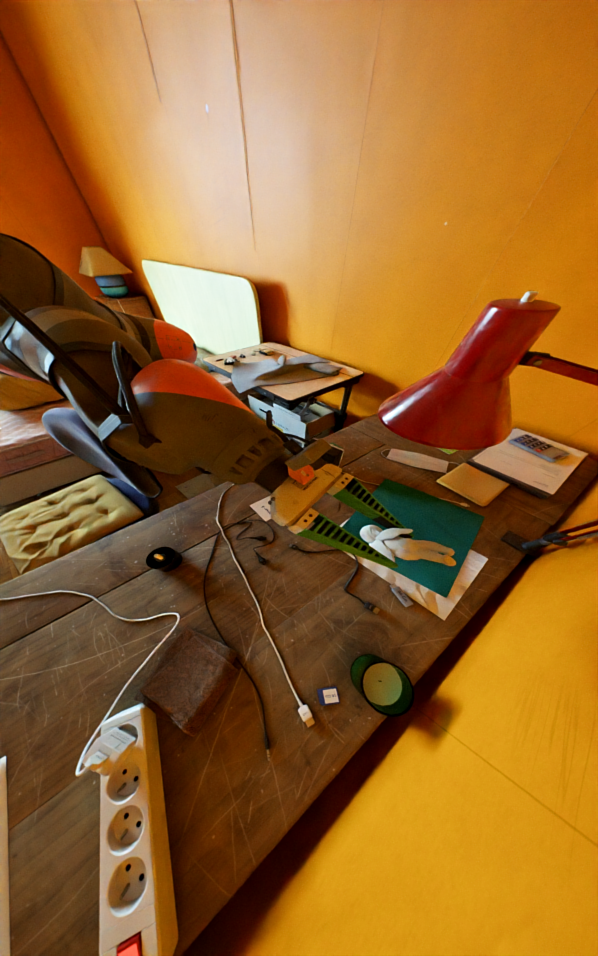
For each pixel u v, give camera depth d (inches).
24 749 13.94
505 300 9.63
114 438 9.67
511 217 23.25
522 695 11.39
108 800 11.80
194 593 19.66
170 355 26.53
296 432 53.41
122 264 77.64
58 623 18.29
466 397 11.65
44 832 12.05
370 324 39.12
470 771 10.07
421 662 16.50
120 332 12.09
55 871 11.32
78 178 67.80
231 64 29.82
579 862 6.33
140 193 55.11
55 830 12.08
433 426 12.61
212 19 28.35
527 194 21.87
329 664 16.47
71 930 10.38
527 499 25.85
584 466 29.15
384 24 21.18
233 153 36.30
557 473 27.24
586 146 18.78
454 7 18.73
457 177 23.87
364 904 8.67
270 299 49.66
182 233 54.37
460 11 18.68
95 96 46.27
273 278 45.88
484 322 9.86
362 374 43.55
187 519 24.53
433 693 15.69
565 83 17.83
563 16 16.51
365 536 12.80
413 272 31.04
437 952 6.65
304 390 39.59
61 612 18.81
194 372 10.50
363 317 39.15
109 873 10.48
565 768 8.11
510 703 11.45
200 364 63.10
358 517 24.42
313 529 10.43
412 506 25.30
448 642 17.28
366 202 29.70
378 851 9.85
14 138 60.75
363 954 7.60
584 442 30.56
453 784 10.09
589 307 23.60
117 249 79.07
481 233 25.15
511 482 27.03
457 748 11.33
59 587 20.10
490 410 11.85
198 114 36.06
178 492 61.33
